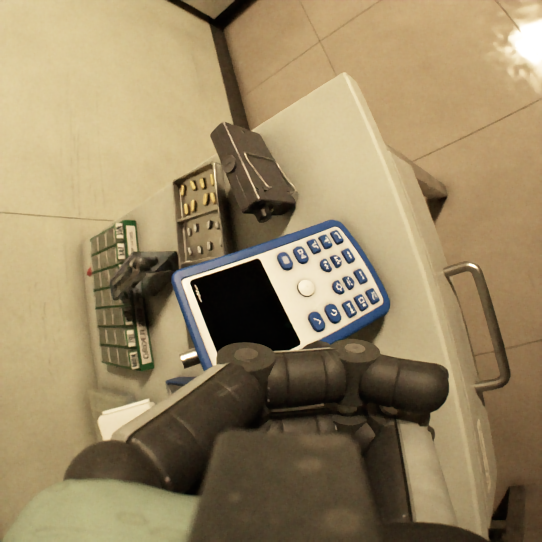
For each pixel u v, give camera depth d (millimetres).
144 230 486
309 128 308
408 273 223
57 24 868
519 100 707
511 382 596
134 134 928
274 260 227
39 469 395
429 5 914
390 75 992
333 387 78
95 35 970
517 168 696
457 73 838
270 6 1432
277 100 1319
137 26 1148
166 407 59
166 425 53
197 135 1136
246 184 272
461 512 143
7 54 709
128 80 1000
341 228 254
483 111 776
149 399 400
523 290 635
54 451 431
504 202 709
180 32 1346
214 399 64
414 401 68
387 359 80
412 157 910
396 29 992
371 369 79
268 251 231
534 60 681
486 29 781
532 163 669
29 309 534
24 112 694
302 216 298
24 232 592
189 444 51
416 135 910
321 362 82
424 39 920
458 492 151
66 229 664
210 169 391
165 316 419
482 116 777
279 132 333
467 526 135
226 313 196
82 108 827
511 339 627
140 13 1196
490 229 725
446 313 224
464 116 814
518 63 713
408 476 52
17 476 364
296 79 1266
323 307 209
